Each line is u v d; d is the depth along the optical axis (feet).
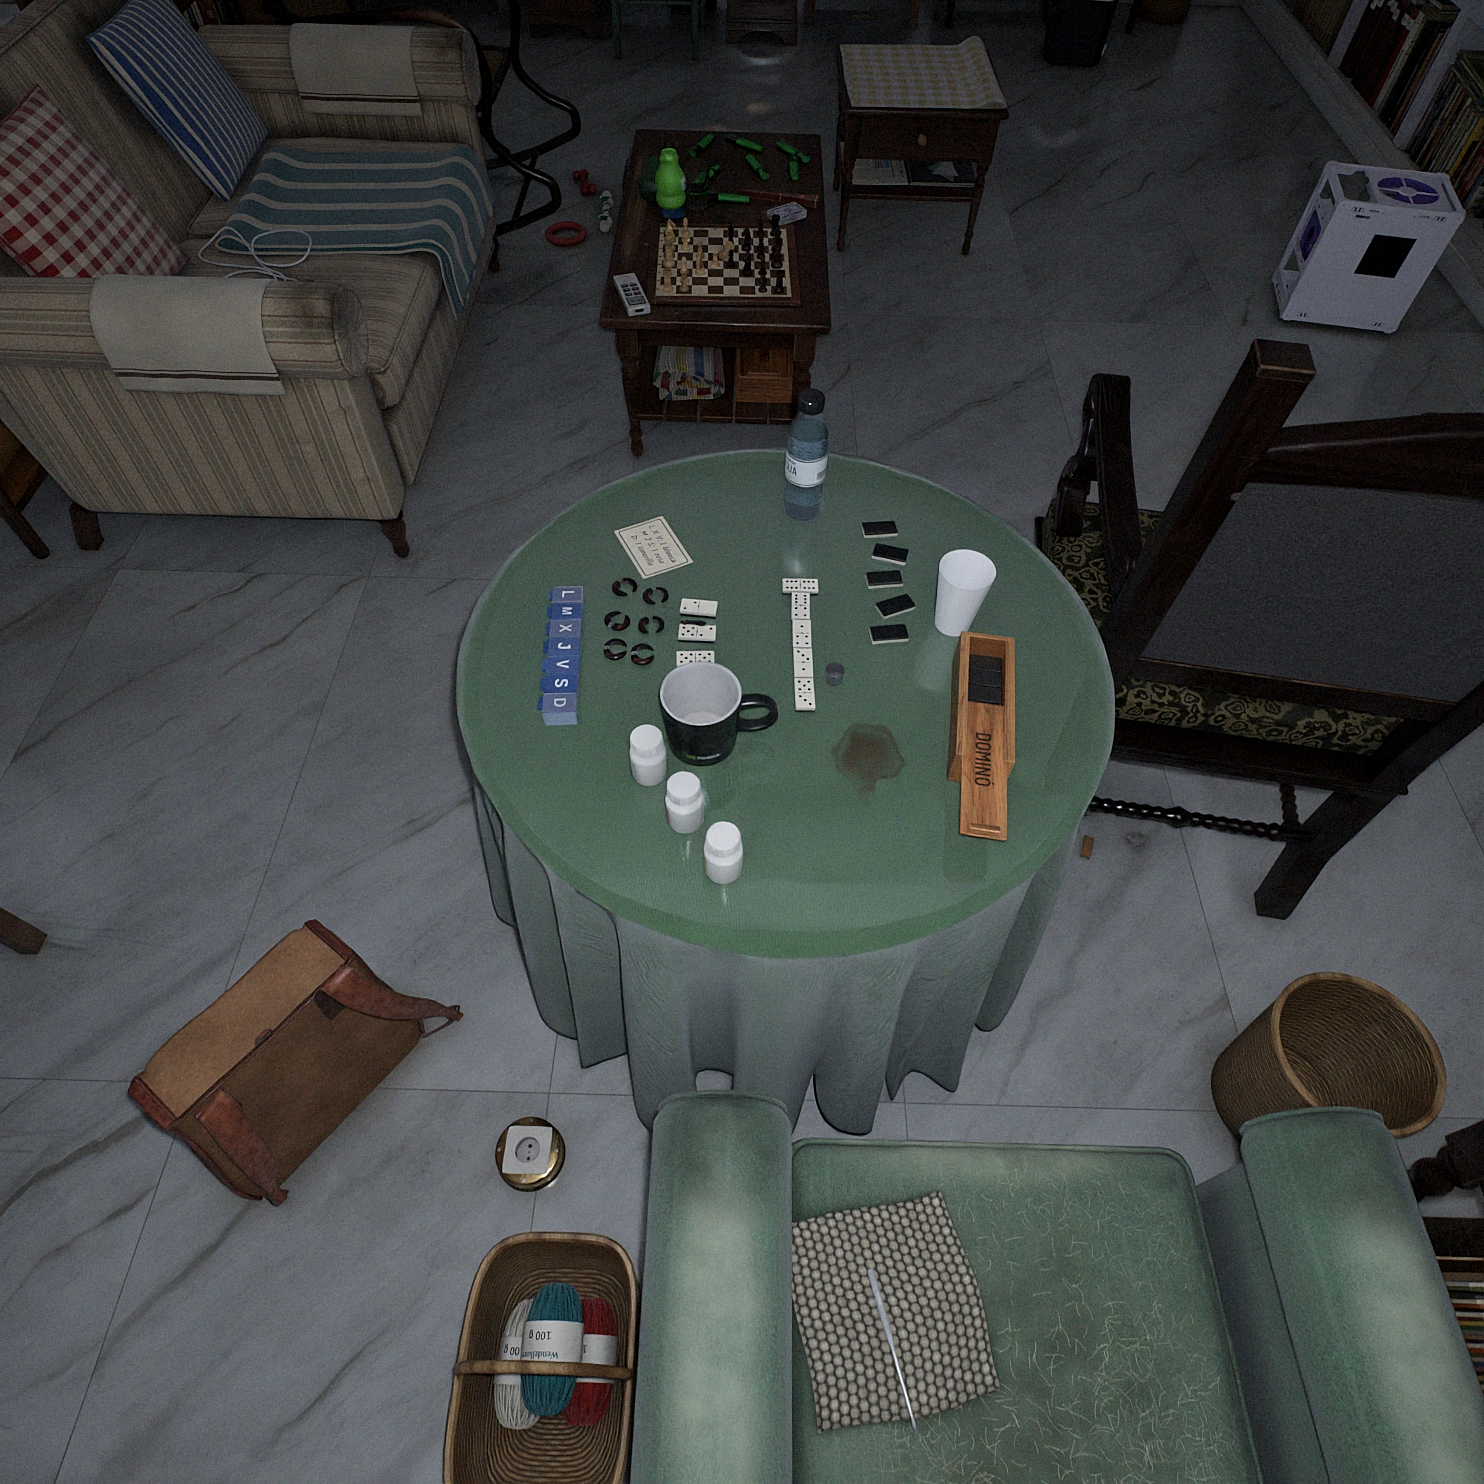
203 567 7.631
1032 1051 5.517
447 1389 4.536
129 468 6.969
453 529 7.937
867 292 10.152
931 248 10.702
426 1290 4.770
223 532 7.866
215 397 6.475
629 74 13.263
